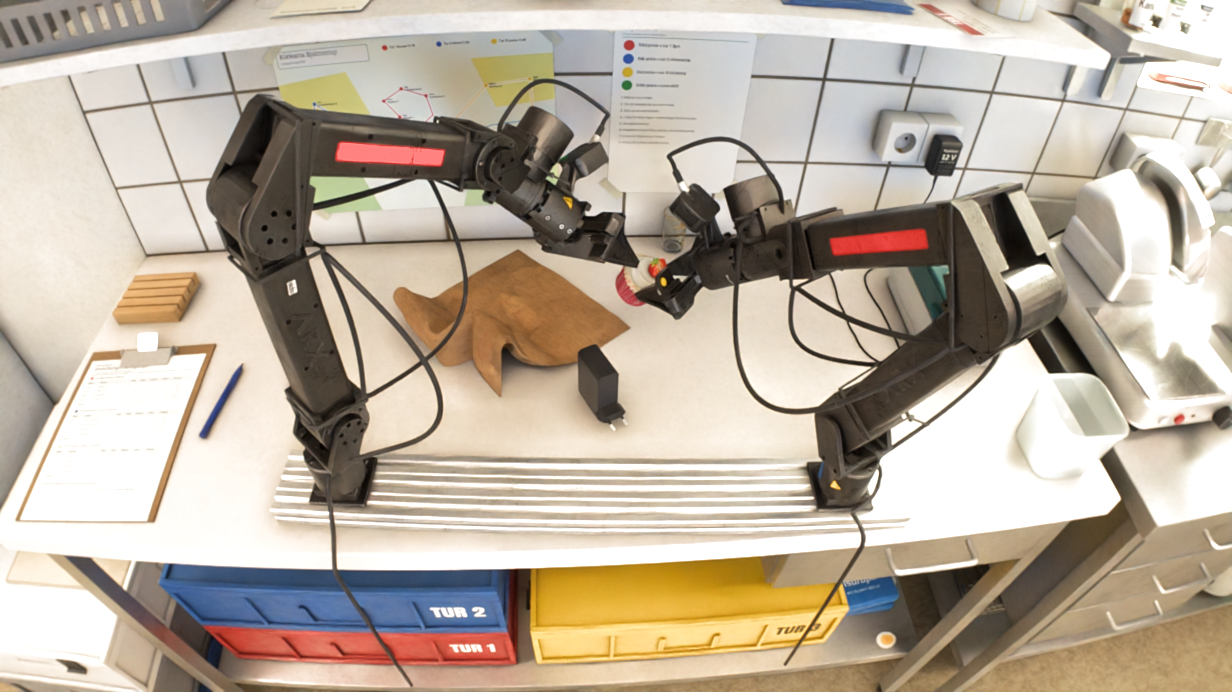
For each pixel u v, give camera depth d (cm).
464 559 76.2
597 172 109.7
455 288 106.7
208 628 114.3
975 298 48.3
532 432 88.2
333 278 58.6
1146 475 84.2
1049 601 104.2
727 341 101.3
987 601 108.2
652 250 116.7
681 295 79.7
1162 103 103.4
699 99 101.5
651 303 86.4
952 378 57.1
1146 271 95.6
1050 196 117.8
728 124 104.9
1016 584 119.1
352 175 56.4
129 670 103.0
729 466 81.8
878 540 80.6
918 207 54.4
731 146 107.7
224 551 73.4
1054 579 107.7
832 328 104.1
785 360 98.9
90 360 93.5
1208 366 89.9
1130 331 94.5
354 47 91.3
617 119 103.1
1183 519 78.7
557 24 67.4
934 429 90.2
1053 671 148.2
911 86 101.5
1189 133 107.8
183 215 108.0
